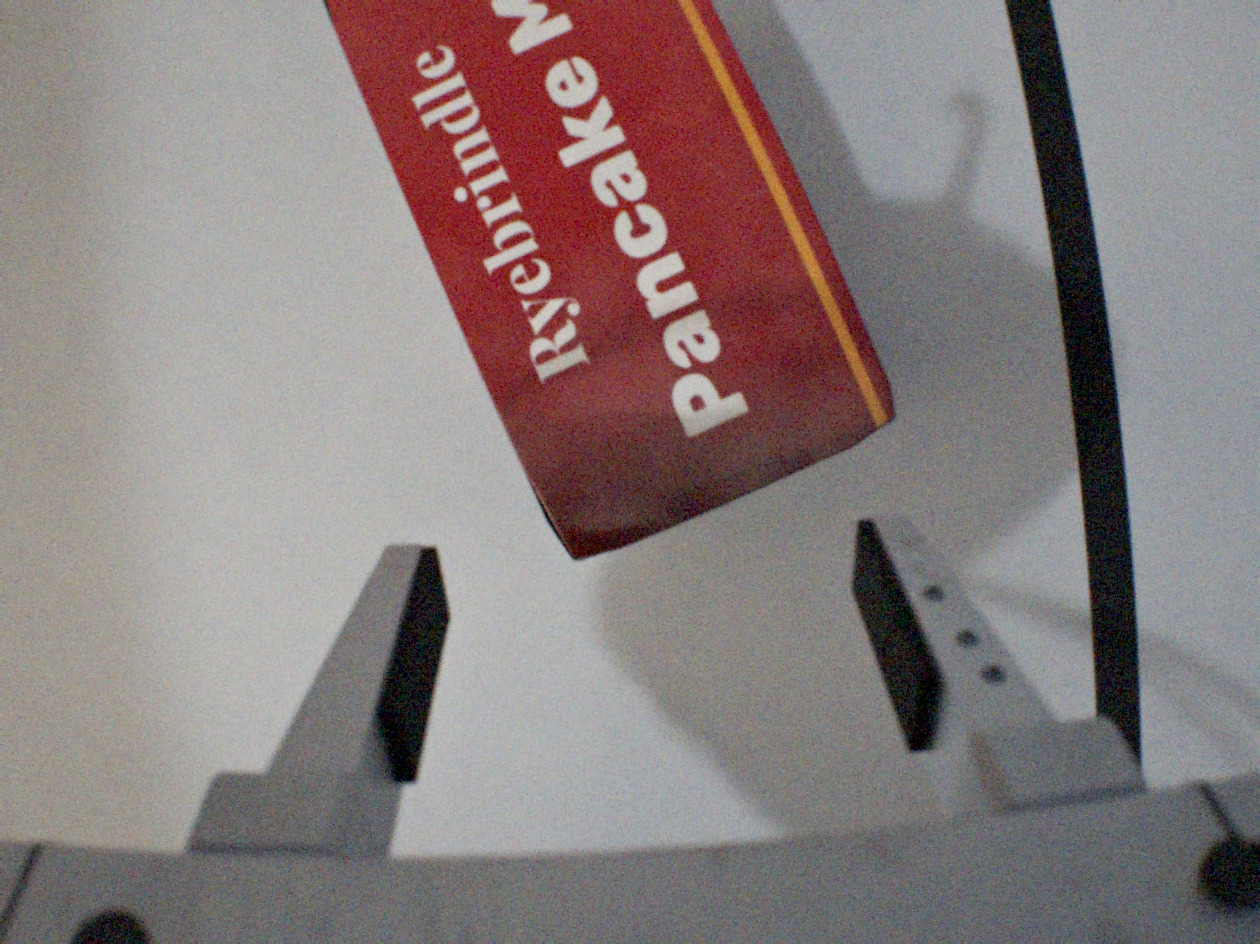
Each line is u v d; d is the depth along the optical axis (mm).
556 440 180
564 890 66
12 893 64
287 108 396
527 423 180
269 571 406
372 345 398
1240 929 57
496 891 66
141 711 413
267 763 410
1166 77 373
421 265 396
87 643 413
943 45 379
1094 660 386
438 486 399
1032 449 384
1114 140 376
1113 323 380
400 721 102
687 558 395
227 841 80
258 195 399
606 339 179
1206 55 371
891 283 385
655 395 178
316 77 395
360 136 395
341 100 395
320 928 63
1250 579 380
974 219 381
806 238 175
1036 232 380
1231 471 379
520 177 178
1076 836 66
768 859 68
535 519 398
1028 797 80
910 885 64
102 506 409
